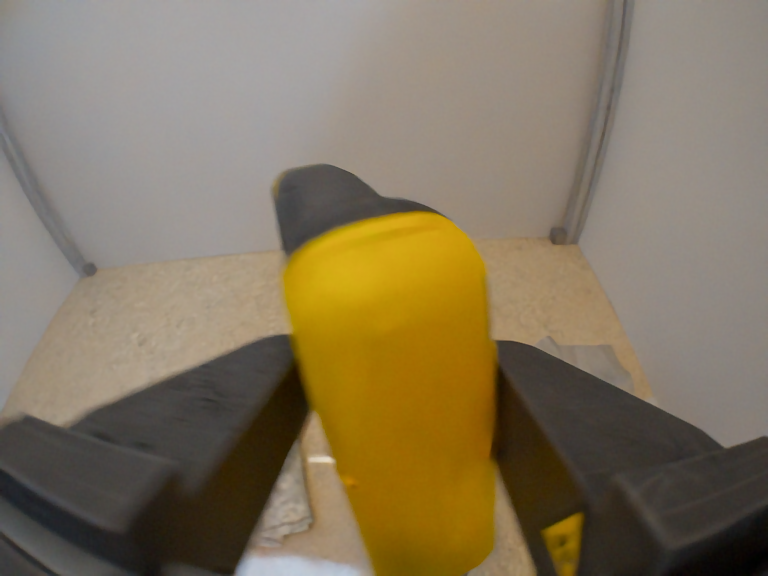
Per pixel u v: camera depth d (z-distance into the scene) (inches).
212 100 18.94
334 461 3.04
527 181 23.45
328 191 4.01
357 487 3.04
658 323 16.09
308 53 17.31
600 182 21.41
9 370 18.53
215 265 27.59
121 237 26.66
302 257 2.67
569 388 2.71
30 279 21.88
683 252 13.74
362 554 12.54
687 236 13.32
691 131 11.70
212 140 20.99
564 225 25.98
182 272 27.37
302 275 2.57
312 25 16.09
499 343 3.92
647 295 17.14
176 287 26.03
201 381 2.70
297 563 12.24
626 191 18.40
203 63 17.07
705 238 12.02
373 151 22.13
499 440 3.06
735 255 10.16
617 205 19.65
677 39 10.56
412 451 2.72
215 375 2.84
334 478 15.21
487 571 11.49
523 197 24.44
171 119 19.52
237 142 21.26
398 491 2.82
